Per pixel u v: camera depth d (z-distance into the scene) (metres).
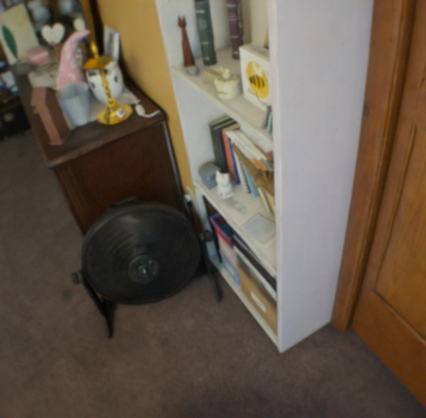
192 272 1.719
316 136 0.925
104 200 1.616
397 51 0.790
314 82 0.821
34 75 1.962
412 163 0.944
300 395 1.463
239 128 1.458
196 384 1.548
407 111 0.877
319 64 0.798
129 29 1.483
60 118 1.419
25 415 1.519
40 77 1.915
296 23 0.711
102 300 1.836
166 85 1.394
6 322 1.857
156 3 1.135
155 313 1.803
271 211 1.423
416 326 1.199
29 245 2.210
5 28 2.028
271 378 1.527
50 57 2.112
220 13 1.247
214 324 1.728
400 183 1.006
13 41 2.096
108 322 1.780
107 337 1.723
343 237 1.282
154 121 1.488
